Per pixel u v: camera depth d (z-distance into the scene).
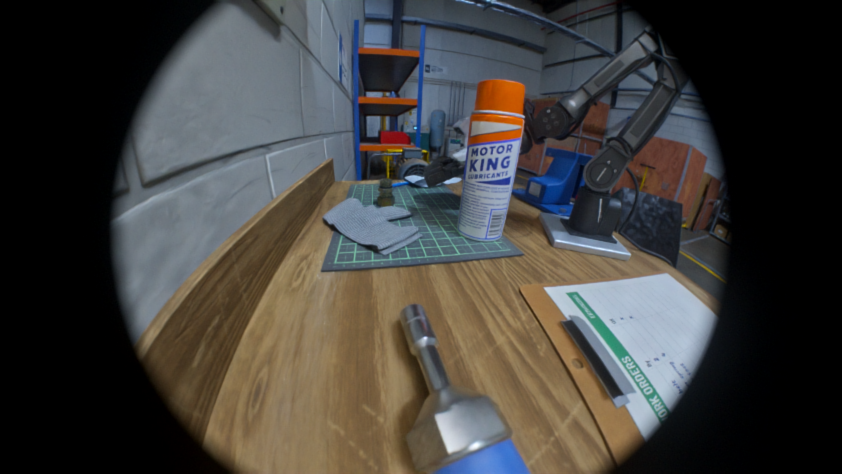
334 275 0.264
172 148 0.109
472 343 0.185
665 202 1.108
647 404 0.107
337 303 0.222
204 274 0.129
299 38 0.338
